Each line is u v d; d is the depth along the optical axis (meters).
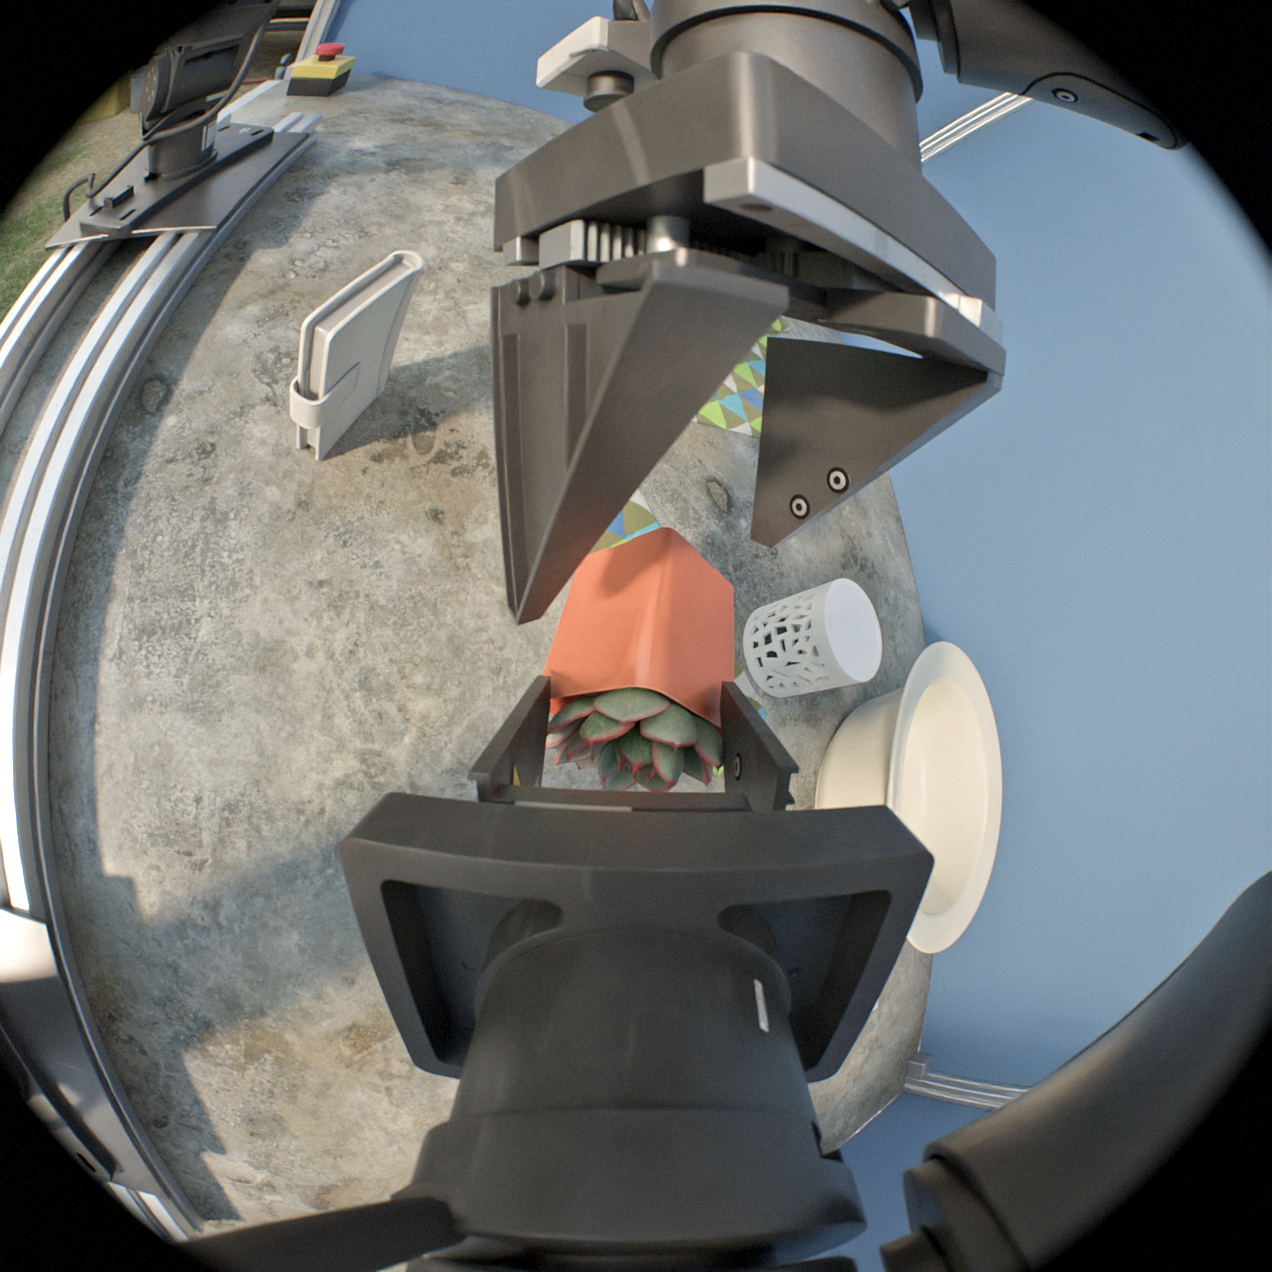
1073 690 0.391
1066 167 0.245
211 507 0.207
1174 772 0.265
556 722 0.169
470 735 0.266
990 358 0.077
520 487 0.105
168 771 0.172
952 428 0.529
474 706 0.271
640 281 0.068
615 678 0.157
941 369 0.099
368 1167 0.150
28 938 0.068
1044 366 0.396
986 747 0.418
